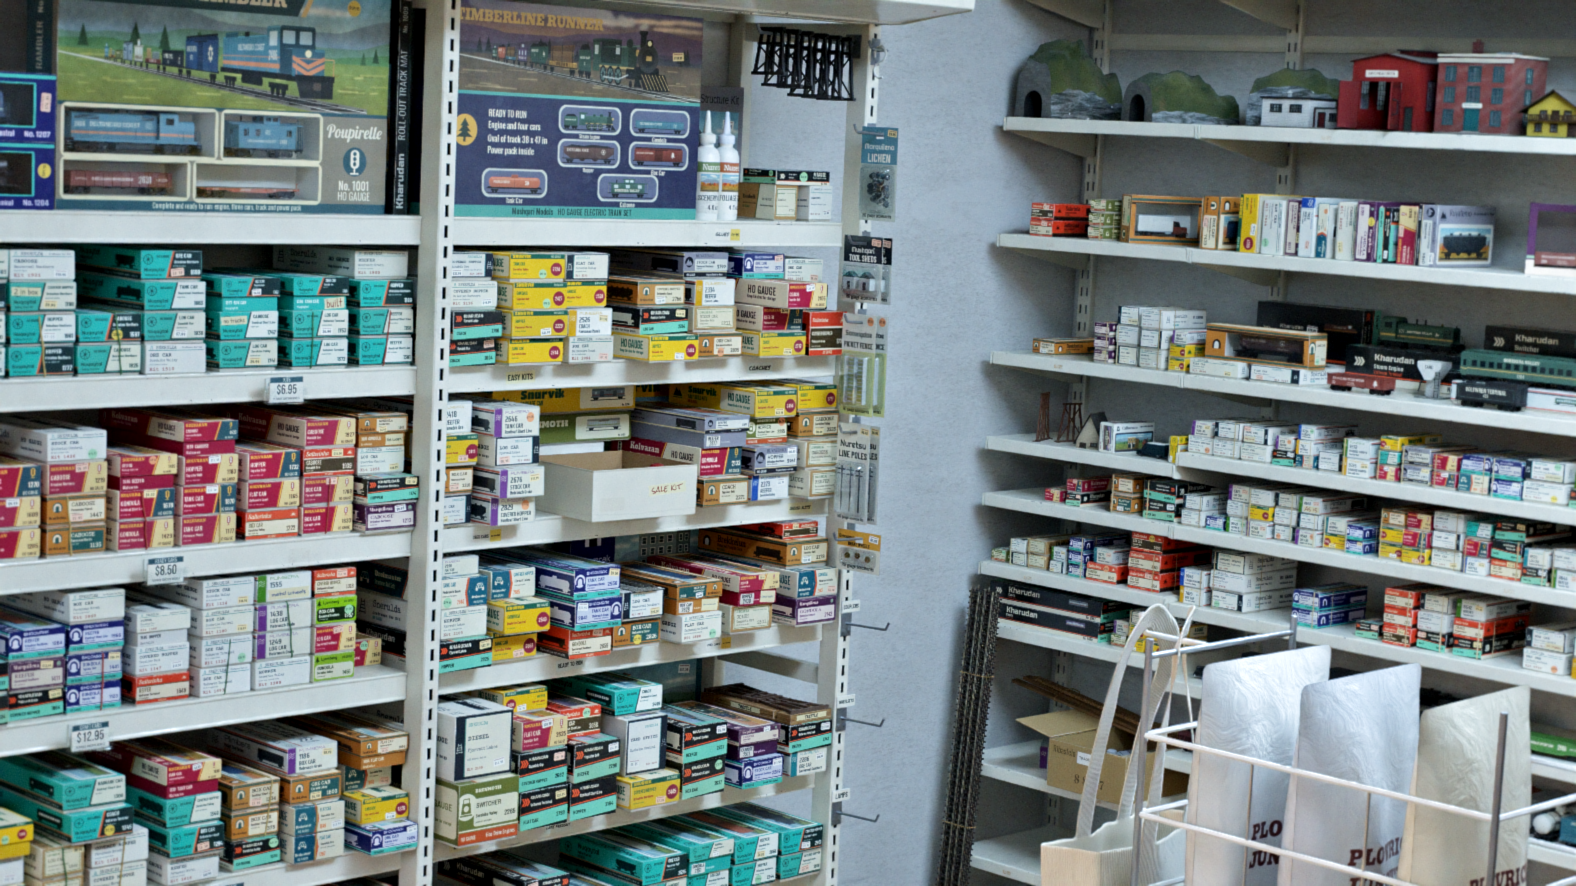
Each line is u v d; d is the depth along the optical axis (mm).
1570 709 4287
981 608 4761
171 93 3302
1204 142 4736
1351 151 4523
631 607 3840
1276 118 4337
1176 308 4599
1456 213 4161
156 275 3298
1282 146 4589
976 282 4767
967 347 4771
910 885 4835
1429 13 4407
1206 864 2317
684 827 4118
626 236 3811
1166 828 2549
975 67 4698
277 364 3466
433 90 3522
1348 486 4250
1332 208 4275
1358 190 4518
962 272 4738
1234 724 2312
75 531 3249
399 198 3555
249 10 3368
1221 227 4424
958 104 4678
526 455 3680
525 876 3816
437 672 3617
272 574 3464
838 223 4108
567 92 3713
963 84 4681
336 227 3461
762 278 4021
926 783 4833
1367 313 4432
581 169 3747
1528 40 4276
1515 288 4025
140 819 3423
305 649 3508
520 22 3640
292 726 3685
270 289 3404
